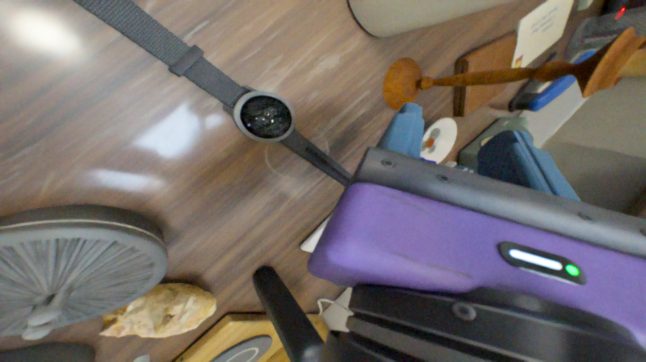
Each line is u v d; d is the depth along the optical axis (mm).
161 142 124
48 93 93
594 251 51
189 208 153
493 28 246
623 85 384
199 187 149
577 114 391
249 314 250
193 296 160
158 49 103
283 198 197
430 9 121
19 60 85
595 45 385
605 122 359
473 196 59
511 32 253
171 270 169
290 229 223
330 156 204
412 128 99
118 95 105
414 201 53
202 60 114
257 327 251
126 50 100
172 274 172
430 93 241
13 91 88
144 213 138
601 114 370
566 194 81
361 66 174
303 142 175
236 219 180
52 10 84
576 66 119
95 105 103
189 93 120
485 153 131
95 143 109
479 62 236
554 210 60
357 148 219
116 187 123
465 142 358
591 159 334
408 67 192
